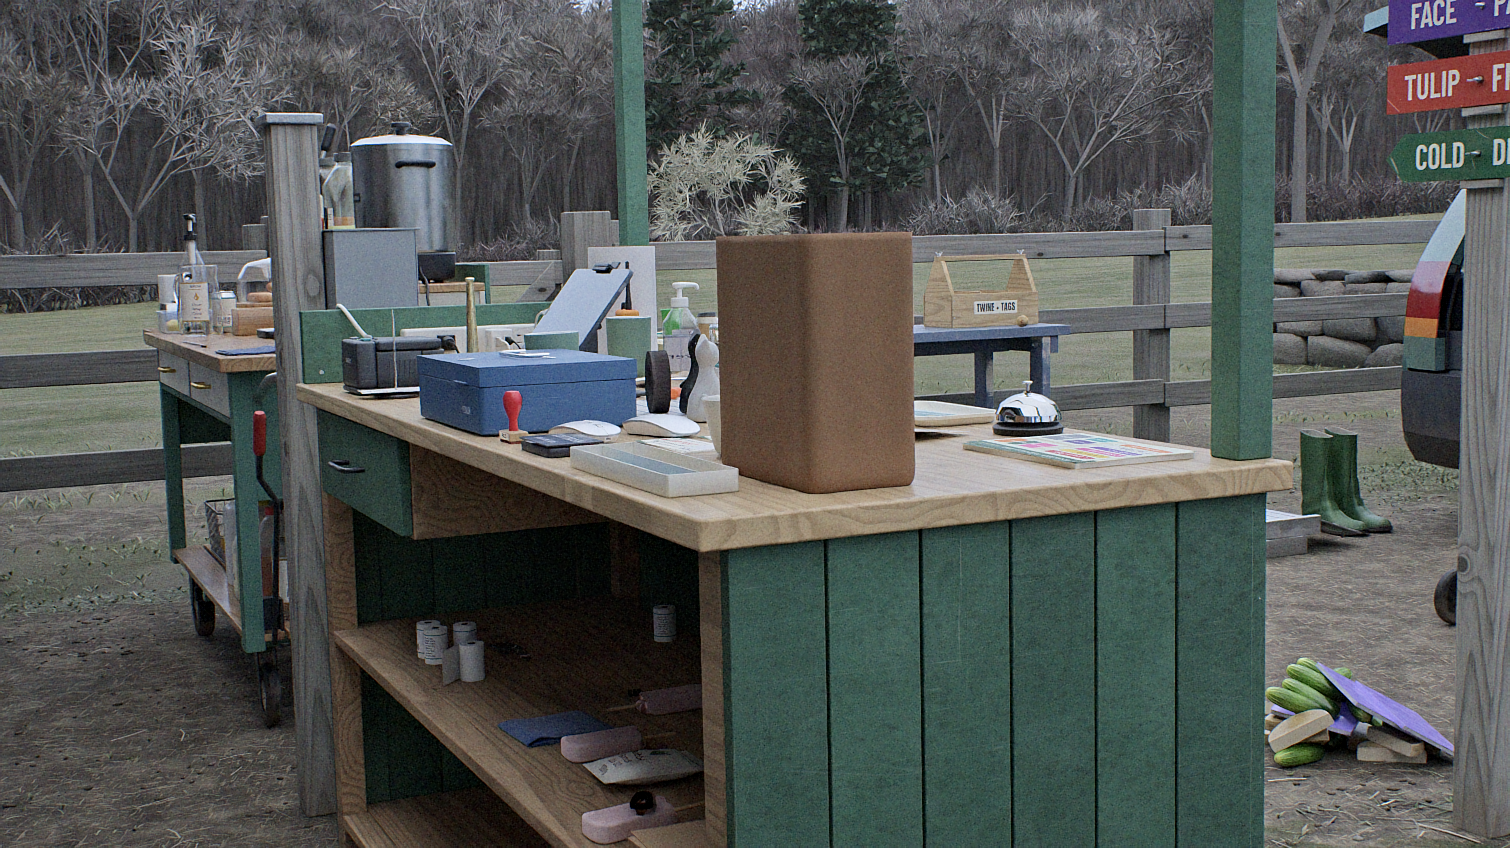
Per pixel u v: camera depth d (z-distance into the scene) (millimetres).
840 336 1593
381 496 2593
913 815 1608
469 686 2670
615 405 2211
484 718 2487
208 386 4232
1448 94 3159
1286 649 4686
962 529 1603
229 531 4611
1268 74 1732
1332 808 3398
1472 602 3210
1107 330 7567
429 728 2497
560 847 1979
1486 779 3210
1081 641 1673
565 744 2272
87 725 4209
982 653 1625
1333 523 6101
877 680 1578
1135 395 7665
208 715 4271
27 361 5698
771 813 1542
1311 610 5157
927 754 1608
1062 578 1657
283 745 3996
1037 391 6767
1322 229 8043
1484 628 3189
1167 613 1716
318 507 3433
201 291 4855
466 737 2392
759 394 1677
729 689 1517
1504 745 3210
